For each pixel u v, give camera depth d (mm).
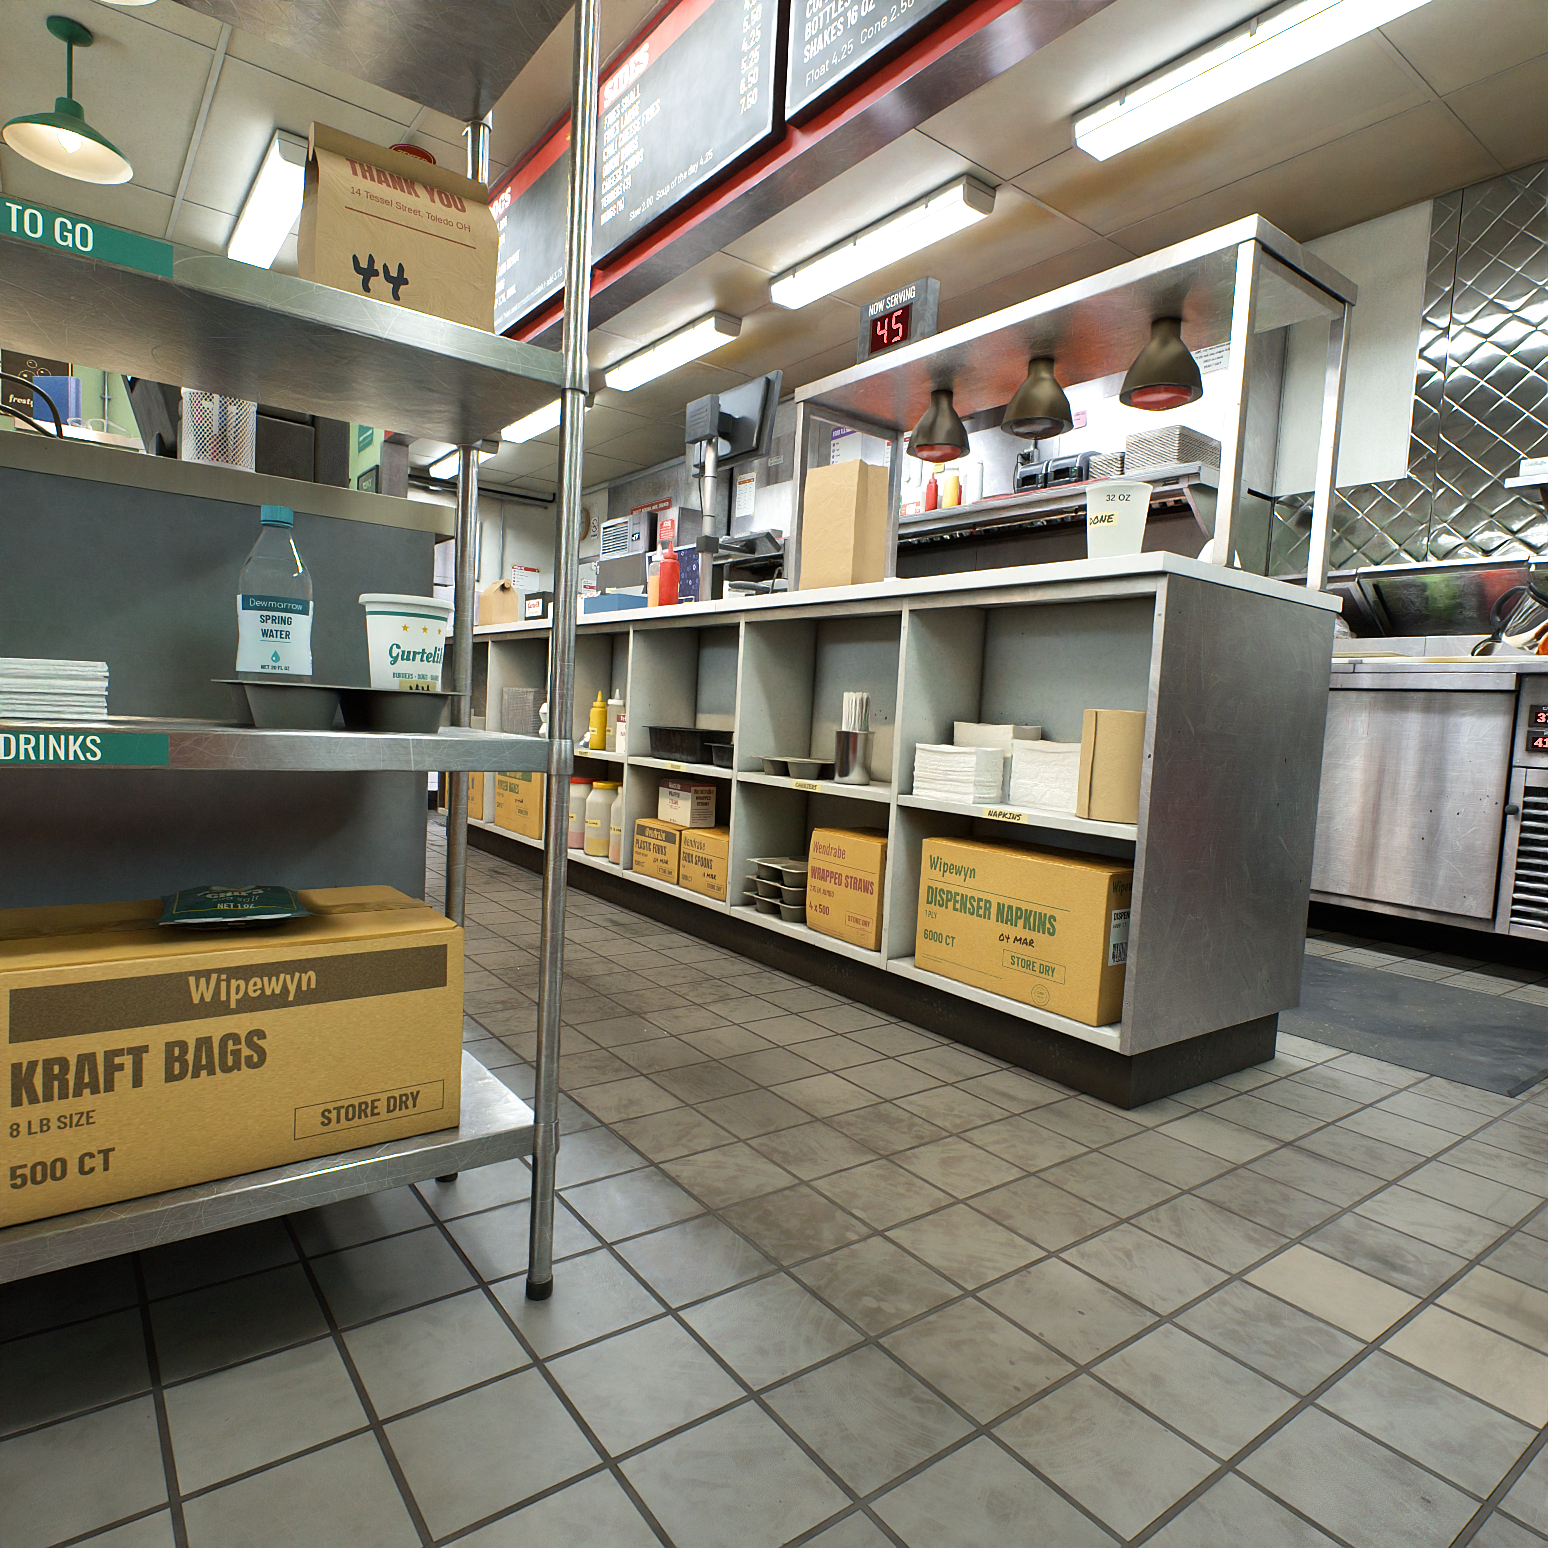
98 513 1093
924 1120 1610
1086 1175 1443
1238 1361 1031
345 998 955
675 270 2969
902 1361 1002
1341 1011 2388
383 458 5167
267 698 932
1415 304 3644
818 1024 2081
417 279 1008
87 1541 742
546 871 1039
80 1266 1087
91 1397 891
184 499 1141
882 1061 1877
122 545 1109
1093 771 1751
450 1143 1003
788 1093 1694
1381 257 3737
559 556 1015
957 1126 1593
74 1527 754
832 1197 1336
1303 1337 1079
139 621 1126
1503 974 2900
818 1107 1640
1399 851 3026
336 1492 800
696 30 2607
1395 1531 819
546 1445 863
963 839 2069
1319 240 3919
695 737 2836
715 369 5822
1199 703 1687
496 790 4016
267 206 3937
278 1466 823
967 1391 962
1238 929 1841
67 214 750
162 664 1143
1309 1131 1651
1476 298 3489
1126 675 1935
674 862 2894
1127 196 3703
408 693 997
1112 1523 811
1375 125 3193
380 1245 1161
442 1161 999
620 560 7010
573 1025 1989
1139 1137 1589
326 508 1234
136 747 808
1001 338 2155
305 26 1064
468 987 2211
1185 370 1965
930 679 2132
